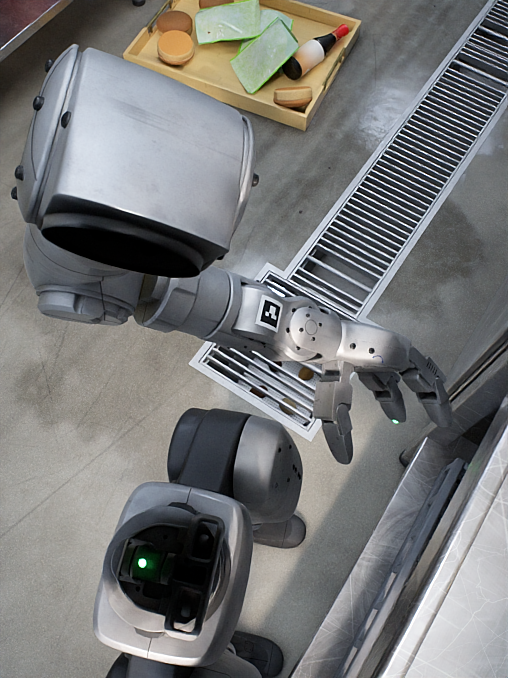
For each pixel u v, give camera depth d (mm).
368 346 527
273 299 472
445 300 1423
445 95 1712
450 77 1731
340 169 1585
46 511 1218
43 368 1347
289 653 1114
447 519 371
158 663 475
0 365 1350
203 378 1338
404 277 1449
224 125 213
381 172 1601
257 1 1722
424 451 1036
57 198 177
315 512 1219
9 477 1246
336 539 1197
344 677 816
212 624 450
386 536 978
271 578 1167
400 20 1821
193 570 423
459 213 1527
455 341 1378
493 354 854
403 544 962
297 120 1614
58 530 1203
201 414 596
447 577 333
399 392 624
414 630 322
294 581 1165
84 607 1144
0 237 1491
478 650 325
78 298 372
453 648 325
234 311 448
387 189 1574
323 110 1669
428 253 1477
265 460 562
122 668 505
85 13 1830
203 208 191
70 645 1117
